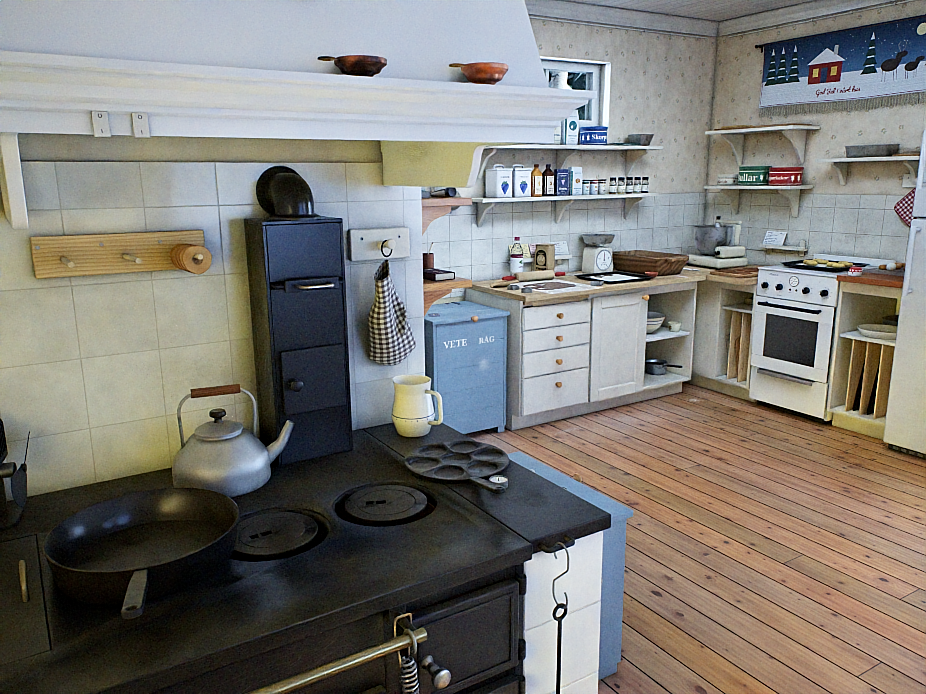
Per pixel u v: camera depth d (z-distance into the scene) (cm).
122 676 96.9
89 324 151.7
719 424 432.2
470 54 118.8
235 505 131.6
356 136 109.0
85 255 147.5
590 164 482.5
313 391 164.9
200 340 164.0
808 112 470.5
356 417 188.1
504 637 130.5
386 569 121.8
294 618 108.8
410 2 114.2
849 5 439.8
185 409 165.1
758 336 453.1
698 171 536.2
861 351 412.8
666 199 523.5
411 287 189.4
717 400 477.2
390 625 116.9
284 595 114.7
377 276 175.2
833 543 294.4
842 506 326.5
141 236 152.2
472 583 127.2
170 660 99.9
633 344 452.0
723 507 326.0
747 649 230.0
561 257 476.5
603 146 456.8
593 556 141.9
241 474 149.2
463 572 122.4
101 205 148.8
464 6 119.2
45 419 150.8
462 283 200.7
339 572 121.1
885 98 430.4
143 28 93.8
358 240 177.3
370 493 150.7
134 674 97.3
